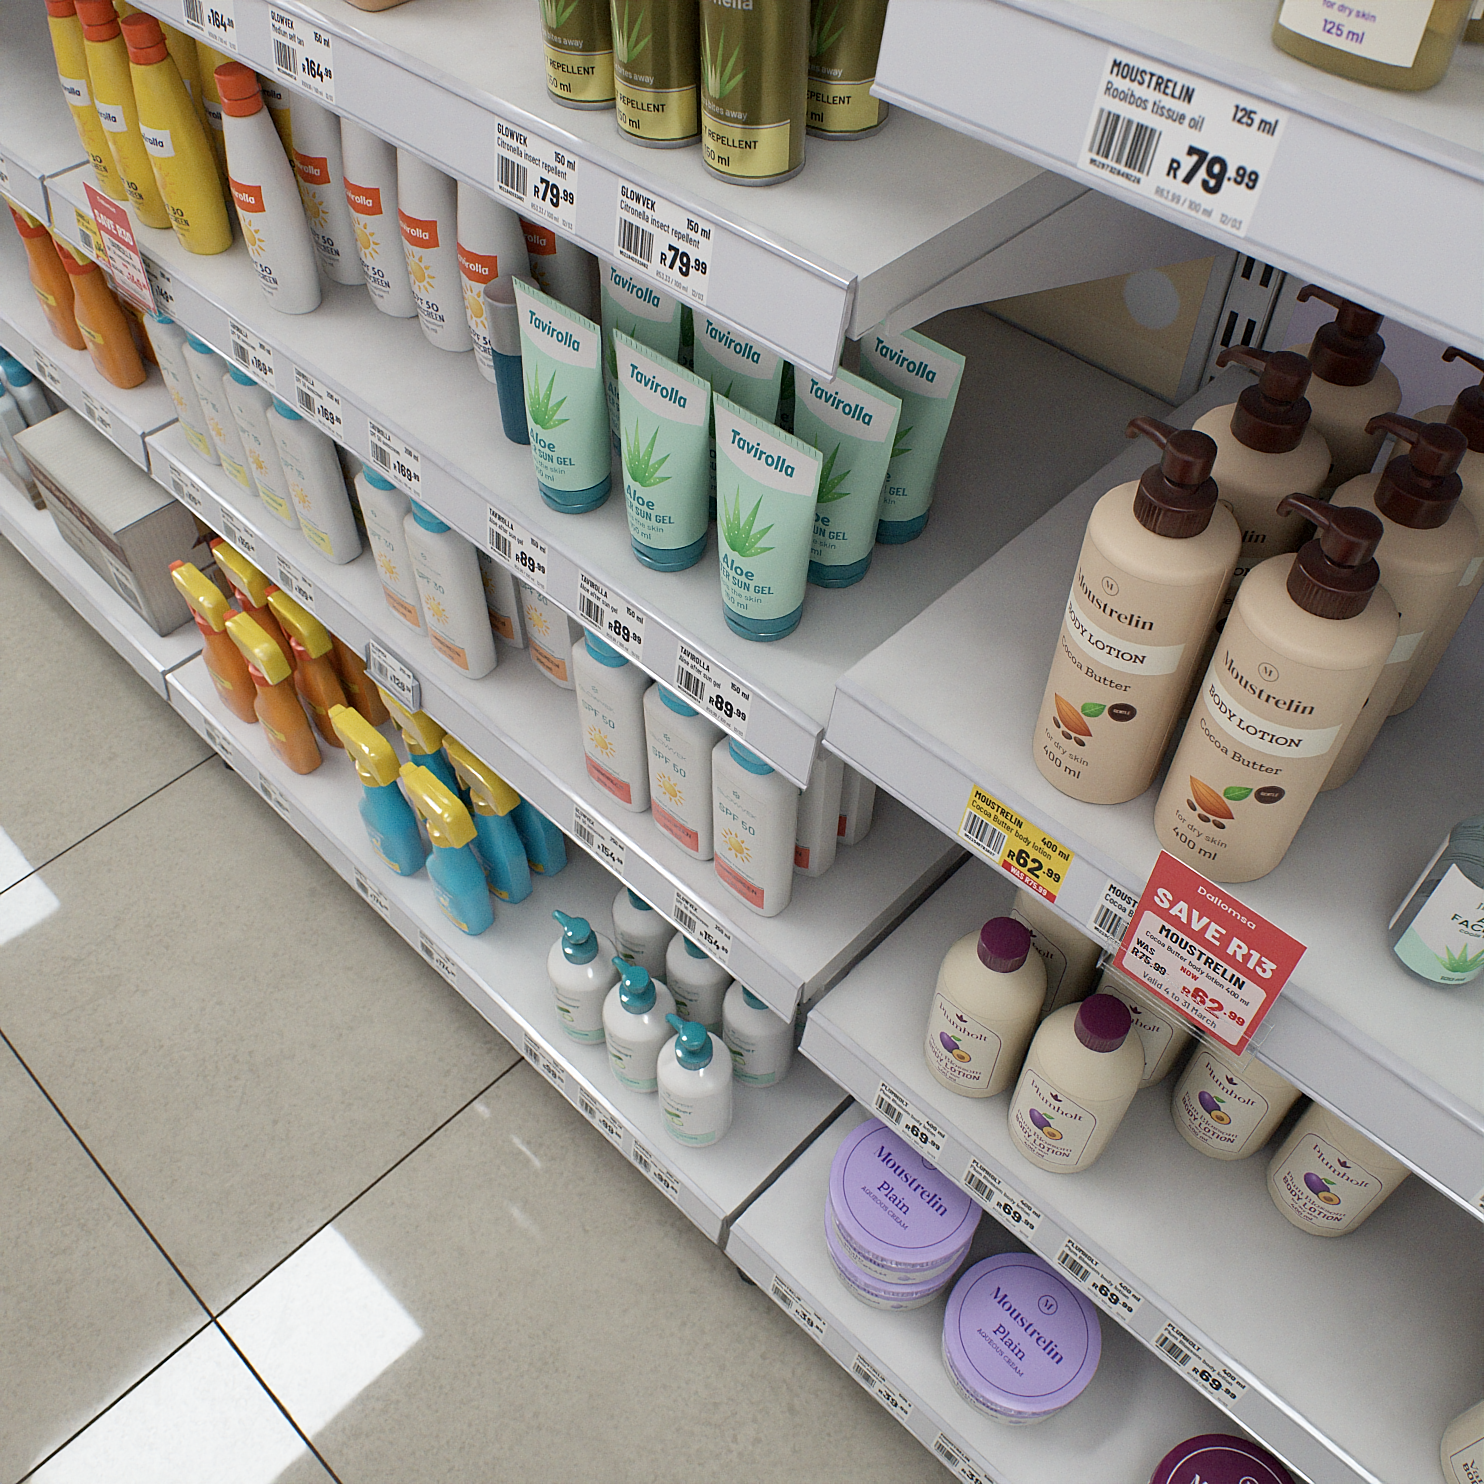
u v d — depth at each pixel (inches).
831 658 30.87
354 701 57.81
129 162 41.22
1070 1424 40.97
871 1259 40.10
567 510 33.89
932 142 24.07
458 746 48.24
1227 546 21.52
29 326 58.65
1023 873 26.40
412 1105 55.69
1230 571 21.60
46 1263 51.43
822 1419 47.98
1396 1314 32.92
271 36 29.00
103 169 43.35
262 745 58.24
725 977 46.57
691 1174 46.12
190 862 63.42
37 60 51.32
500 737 43.51
